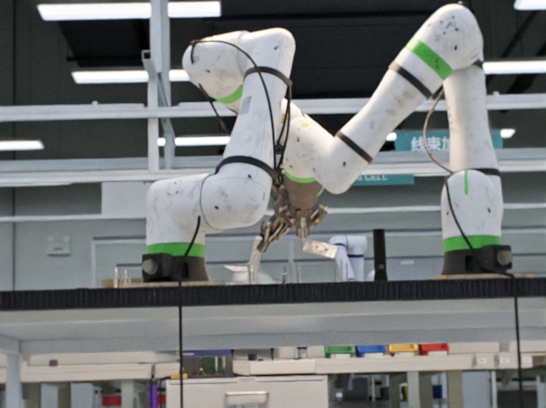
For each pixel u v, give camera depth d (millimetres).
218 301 2953
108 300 2947
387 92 3205
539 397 9435
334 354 5111
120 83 15473
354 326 4001
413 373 6661
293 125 3310
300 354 4639
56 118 5853
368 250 15214
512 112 15497
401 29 10155
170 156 7006
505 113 15494
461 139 3328
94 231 15195
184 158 7305
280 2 9416
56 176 5813
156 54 6225
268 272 15155
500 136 11193
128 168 7034
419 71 3181
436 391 7722
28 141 12244
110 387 7056
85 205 15241
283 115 3546
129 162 7296
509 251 3032
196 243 3085
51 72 15479
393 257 14863
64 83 15461
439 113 15481
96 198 15256
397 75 3199
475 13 15678
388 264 11849
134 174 5820
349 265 9136
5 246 15151
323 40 10388
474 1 15700
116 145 15357
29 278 15099
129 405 6613
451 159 3347
